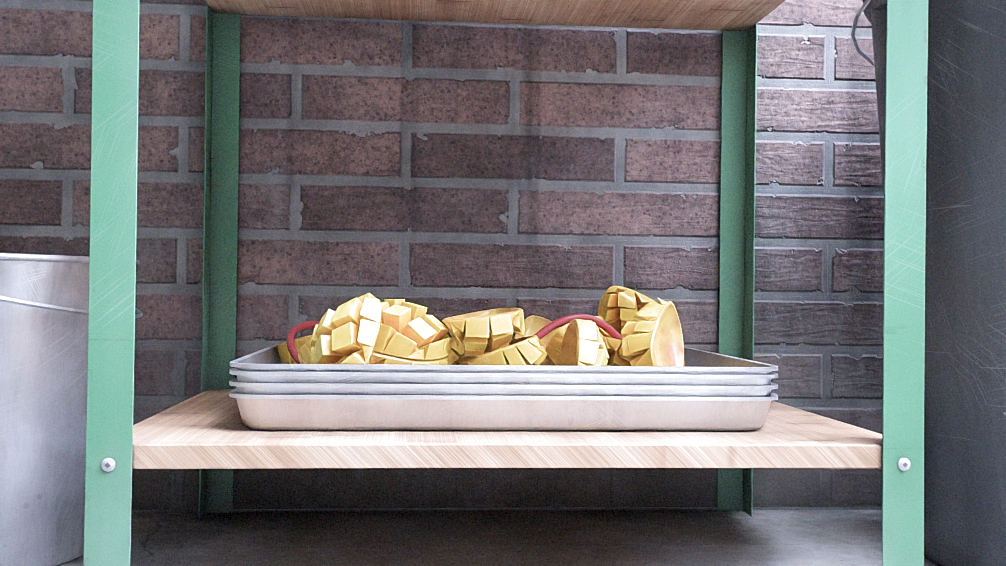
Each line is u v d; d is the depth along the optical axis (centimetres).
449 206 123.3
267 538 108.6
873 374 127.3
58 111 119.8
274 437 81.3
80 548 99.8
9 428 91.6
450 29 123.5
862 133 127.4
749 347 123.3
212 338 120.3
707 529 115.2
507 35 124.1
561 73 124.5
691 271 125.6
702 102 125.9
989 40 92.5
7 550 92.8
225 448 77.6
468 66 123.7
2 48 119.4
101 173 76.8
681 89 125.7
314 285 122.0
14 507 92.7
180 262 120.8
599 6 115.3
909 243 81.7
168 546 104.9
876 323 127.4
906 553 81.4
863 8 105.7
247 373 83.6
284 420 84.5
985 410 94.8
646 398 86.0
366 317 85.1
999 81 92.1
